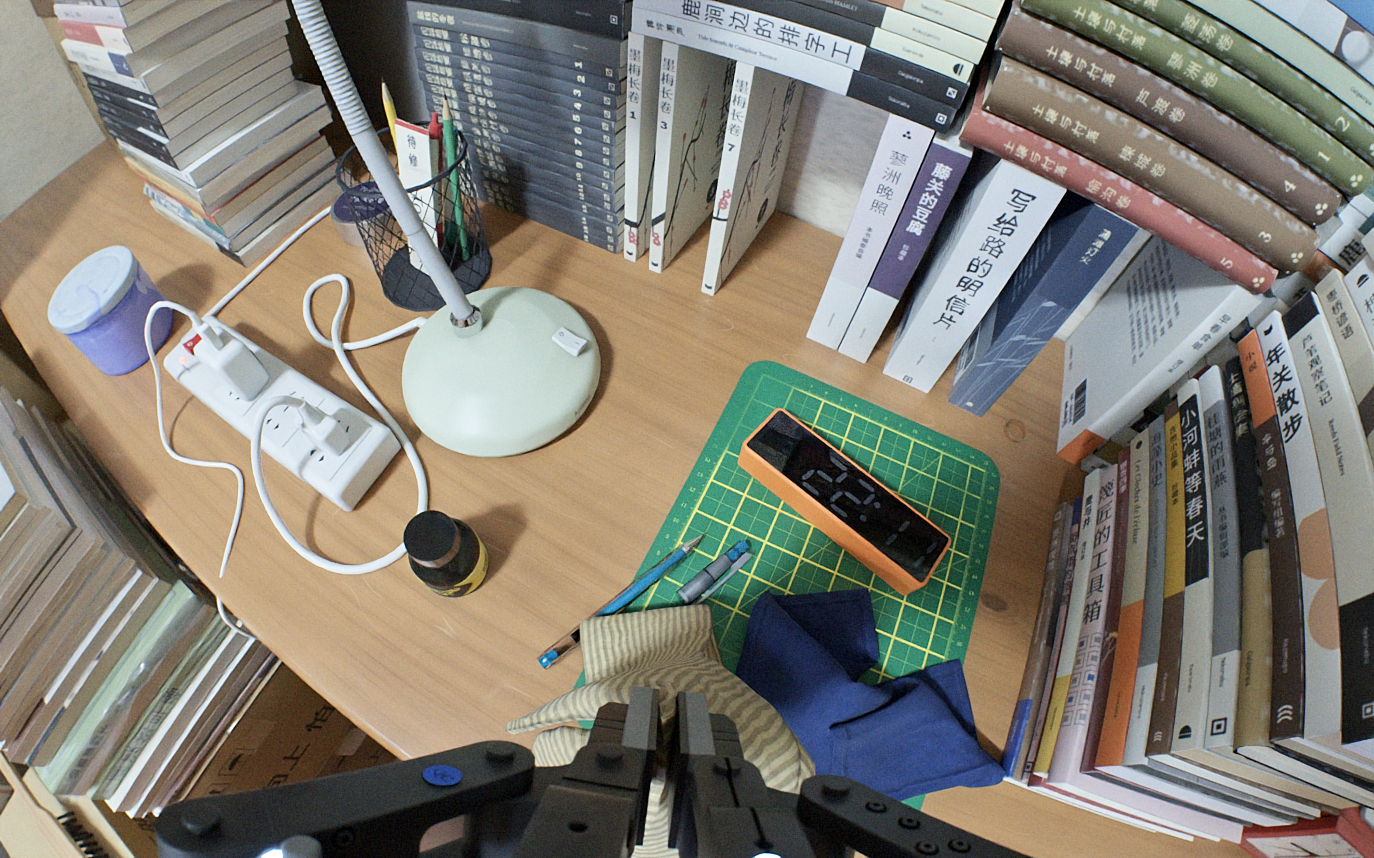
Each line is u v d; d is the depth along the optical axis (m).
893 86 0.289
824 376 0.454
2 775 0.389
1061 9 0.210
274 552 0.335
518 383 0.379
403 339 0.444
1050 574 0.357
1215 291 0.276
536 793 0.081
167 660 0.366
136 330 0.387
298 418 0.330
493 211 0.540
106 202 0.536
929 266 0.449
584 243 0.520
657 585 0.348
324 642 0.307
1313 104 0.165
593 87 0.386
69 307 0.344
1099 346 0.423
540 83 0.401
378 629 0.317
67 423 0.561
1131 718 0.201
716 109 0.442
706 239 0.535
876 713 0.278
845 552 0.368
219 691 0.416
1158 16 0.187
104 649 0.317
